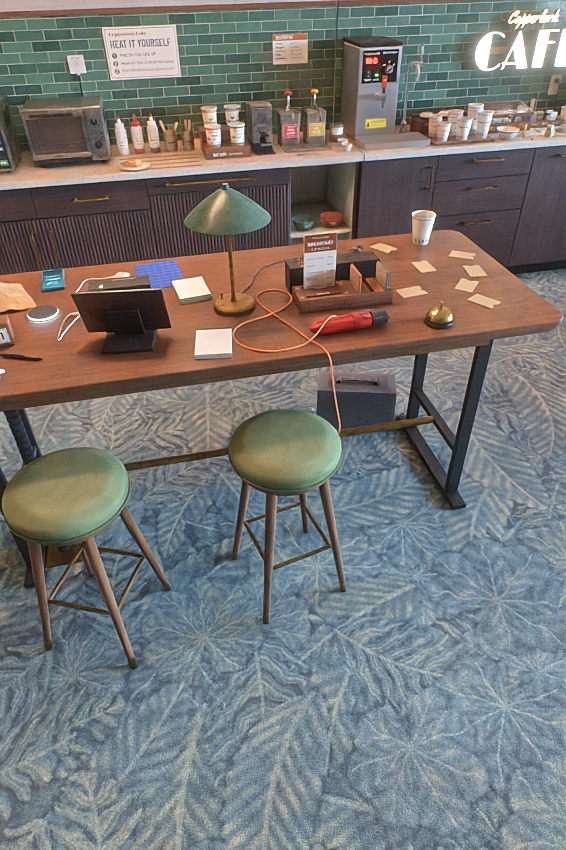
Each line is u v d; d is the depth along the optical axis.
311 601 2.065
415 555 2.216
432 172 3.426
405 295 1.931
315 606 2.049
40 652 1.930
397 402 2.974
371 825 1.531
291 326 1.778
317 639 1.950
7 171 3.118
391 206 3.543
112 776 1.633
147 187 3.175
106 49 3.236
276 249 2.258
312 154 3.293
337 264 1.923
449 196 3.585
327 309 1.858
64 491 1.578
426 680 1.834
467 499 2.438
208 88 3.464
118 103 3.411
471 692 1.802
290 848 1.494
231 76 3.451
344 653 1.909
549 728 1.715
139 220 3.272
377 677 1.844
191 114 3.528
